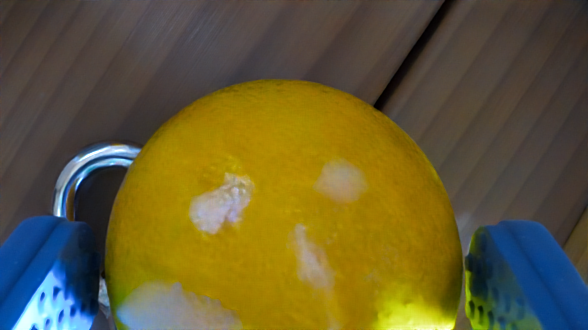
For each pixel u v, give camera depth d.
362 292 0.071
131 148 0.129
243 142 0.081
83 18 0.136
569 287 0.074
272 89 0.093
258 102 0.089
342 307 0.070
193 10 0.139
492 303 0.083
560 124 0.155
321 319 0.069
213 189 0.078
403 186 0.082
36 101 0.137
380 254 0.074
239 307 0.072
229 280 0.072
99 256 0.097
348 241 0.073
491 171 0.154
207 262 0.074
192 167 0.081
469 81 0.150
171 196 0.080
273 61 0.143
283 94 0.091
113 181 0.141
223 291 0.072
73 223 0.090
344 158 0.080
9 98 0.136
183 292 0.075
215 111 0.090
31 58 0.135
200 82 0.141
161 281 0.077
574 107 0.155
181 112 0.099
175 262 0.076
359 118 0.089
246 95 0.092
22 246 0.081
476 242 0.092
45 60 0.136
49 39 0.136
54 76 0.137
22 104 0.136
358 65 0.146
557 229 0.158
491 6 0.149
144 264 0.080
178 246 0.077
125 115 0.140
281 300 0.071
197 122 0.089
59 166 0.139
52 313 0.078
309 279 0.071
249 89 0.094
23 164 0.138
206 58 0.141
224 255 0.073
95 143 0.129
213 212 0.076
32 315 0.071
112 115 0.139
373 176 0.079
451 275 0.084
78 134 0.139
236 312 0.072
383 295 0.073
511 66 0.151
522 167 0.155
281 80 0.099
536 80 0.153
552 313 0.070
